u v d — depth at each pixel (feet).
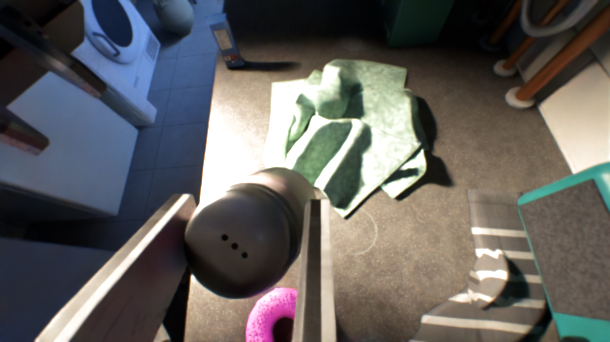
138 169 5.025
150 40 5.989
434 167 1.373
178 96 5.702
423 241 1.228
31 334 2.906
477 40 1.704
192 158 5.011
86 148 3.982
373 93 1.423
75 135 3.816
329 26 1.891
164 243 0.273
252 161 1.492
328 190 1.268
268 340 1.034
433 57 1.681
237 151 1.529
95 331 0.190
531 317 1.055
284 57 1.806
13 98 0.489
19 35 0.376
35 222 4.603
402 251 1.219
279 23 1.956
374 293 1.158
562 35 1.292
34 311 2.954
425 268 1.180
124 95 4.655
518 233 1.192
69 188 3.657
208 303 1.206
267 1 2.078
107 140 4.398
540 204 1.041
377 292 1.159
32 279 2.961
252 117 1.620
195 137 5.208
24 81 0.491
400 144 1.315
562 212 0.945
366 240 1.254
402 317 1.111
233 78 1.771
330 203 1.310
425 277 1.165
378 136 1.354
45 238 4.616
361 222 1.292
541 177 1.299
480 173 1.337
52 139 3.476
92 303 0.191
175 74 5.989
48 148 3.415
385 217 1.291
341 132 1.364
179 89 5.785
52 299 3.158
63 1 0.485
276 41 1.880
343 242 1.261
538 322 1.049
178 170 4.931
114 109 4.994
